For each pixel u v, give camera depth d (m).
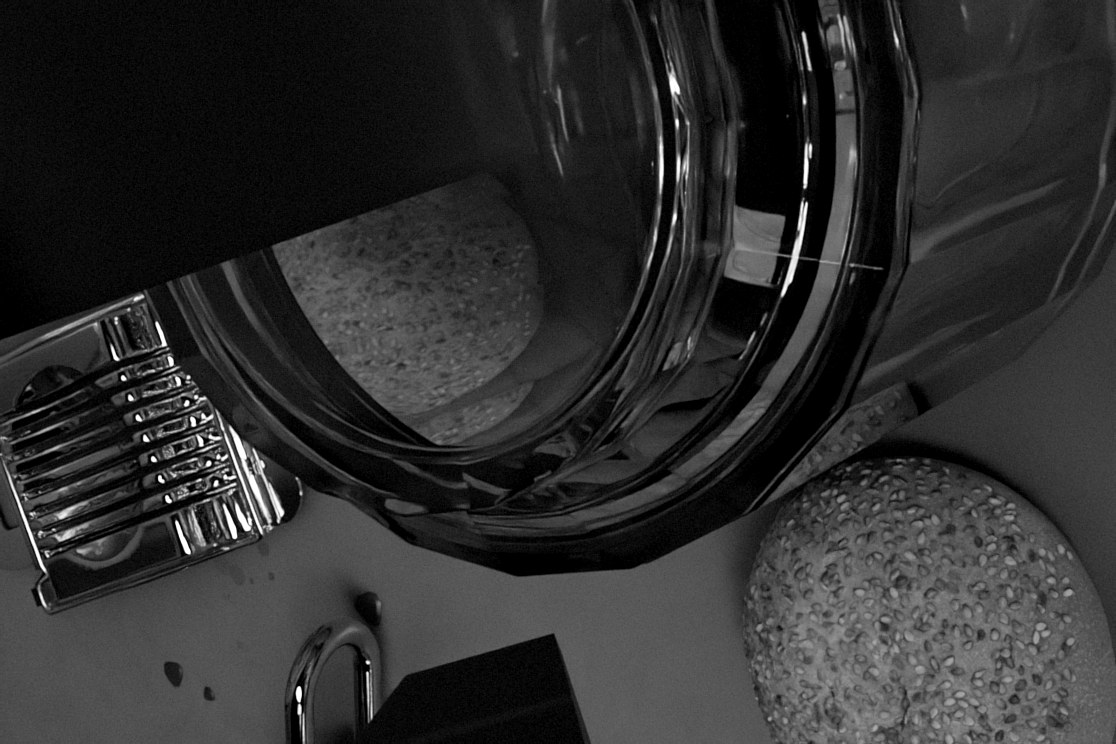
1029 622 0.313
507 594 0.417
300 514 0.451
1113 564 0.330
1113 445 0.325
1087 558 0.332
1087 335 0.324
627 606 0.397
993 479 0.331
